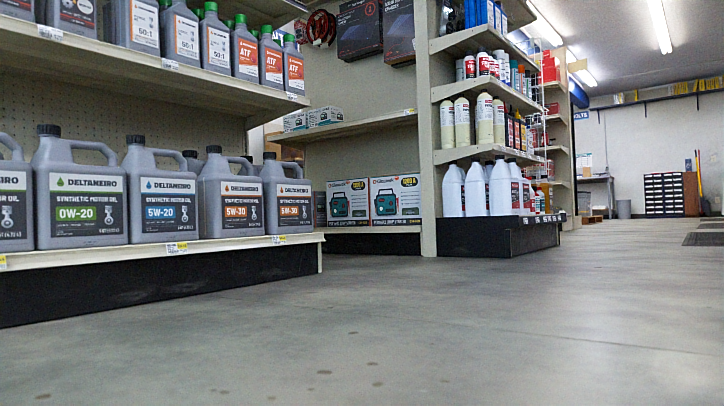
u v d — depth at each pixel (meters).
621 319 0.900
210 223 1.497
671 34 6.879
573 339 0.772
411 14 2.781
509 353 0.708
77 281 1.134
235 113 2.024
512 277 1.538
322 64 3.404
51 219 1.100
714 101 8.826
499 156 2.245
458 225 2.325
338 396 0.561
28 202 1.071
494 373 0.622
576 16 6.120
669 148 9.253
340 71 3.303
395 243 2.572
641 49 7.483
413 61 2.878
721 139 8.764
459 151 2.337
